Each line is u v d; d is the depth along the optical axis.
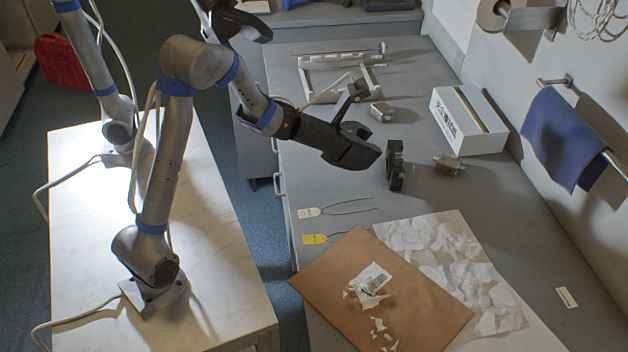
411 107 1.346
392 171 1.059
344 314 0.860
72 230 0.974
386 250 0.968
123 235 0.800
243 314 0.844
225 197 1.052
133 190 0.809
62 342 0.798
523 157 1.159
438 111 1.284
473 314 0.866
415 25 1.720
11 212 2.058
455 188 1.111
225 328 0.824
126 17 3.440
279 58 1.527
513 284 0.921
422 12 1.688
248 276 0.903
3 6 2.693
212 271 0.909
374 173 1.142
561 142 0.886
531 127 0.981
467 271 0.937
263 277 1.846
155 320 0.832
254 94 0.826
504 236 1.009
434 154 1.199
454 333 0.838
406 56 1.556
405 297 0.888
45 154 2.338
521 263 0.958
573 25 0.882
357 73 1.472
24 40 2.848
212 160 1.140
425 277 0.922
